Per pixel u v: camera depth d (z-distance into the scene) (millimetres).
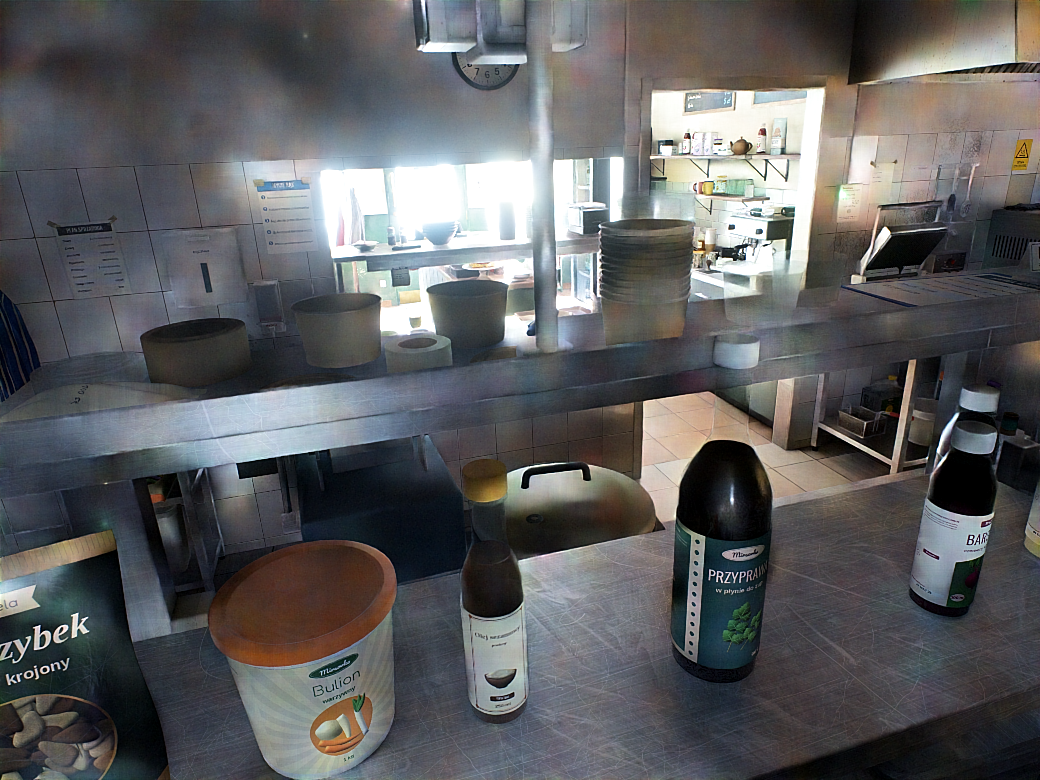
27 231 2539
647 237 751
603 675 585
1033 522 714
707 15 3041
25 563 413
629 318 794
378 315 843
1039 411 3572
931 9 2857
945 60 2826
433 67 2774
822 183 3486
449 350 729
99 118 2494
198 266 2640
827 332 803
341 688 471
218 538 3104
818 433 3945
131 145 2551
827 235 3612
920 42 2928
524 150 2990
